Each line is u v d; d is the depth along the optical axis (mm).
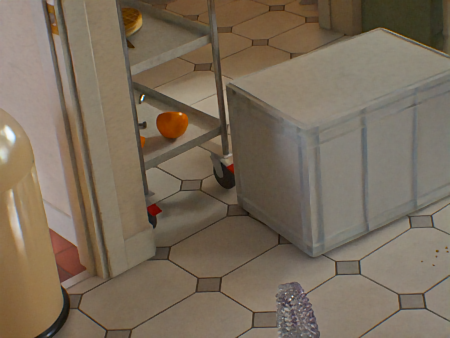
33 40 2820
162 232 3138
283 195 2982
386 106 2868
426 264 2881
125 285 2916
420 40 4109
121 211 2905
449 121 3056
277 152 2924
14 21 2862
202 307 2798
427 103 2972
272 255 2983
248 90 2971
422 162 3060
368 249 2968
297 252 2985
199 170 3449
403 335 2625
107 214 2855
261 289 2845
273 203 3050
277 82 3001
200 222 3169
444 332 2621
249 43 4350
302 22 4502
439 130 3047
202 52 4310
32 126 3044
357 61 3080
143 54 3040
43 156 3068
